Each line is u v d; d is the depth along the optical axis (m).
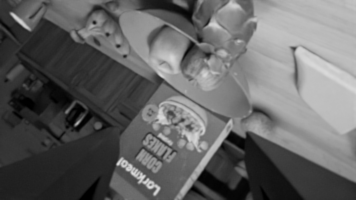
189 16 0.614
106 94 3.454
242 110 0.663
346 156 0.675
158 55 0.663
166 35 0.668
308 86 0.530
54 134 4.090
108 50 1.215
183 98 0.952
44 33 4.100
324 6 0.411
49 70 3.801
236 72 0.561
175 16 0.578
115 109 3.342
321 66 0.482
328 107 0.540
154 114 0.948
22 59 4.126
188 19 0.587
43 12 1.153
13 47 3.948
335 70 0.479
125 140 0.933
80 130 4.018
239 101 0.674
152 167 0.887
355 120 0.520
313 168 0.089
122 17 0.671
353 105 0.493
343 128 0.560
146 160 0.898
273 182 0.092
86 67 3.678
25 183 0.079
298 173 0.086
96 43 1.224
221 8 0.439
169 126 0.925
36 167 0.088
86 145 0.104
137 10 0.597
